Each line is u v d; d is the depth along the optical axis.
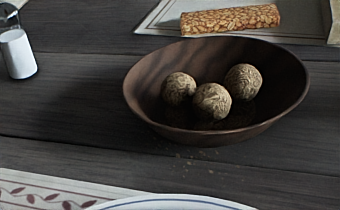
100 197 0.353
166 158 0.380
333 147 0.355
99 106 0.457
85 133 0.427
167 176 0.364
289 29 0.501
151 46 0.531
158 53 0.417
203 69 0.423
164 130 0.333
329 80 0.420
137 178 0.369
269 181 0.340
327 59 0.446
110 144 0.408
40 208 0.356
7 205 0.365
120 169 0.380
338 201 0.315
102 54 0.542
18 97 0.499
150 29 0.563
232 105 0.379
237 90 0.357
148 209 0.308
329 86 0.413
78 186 0.367
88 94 0.477
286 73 0.370
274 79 0.382
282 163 0.352
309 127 0.377
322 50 0.460
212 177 0.354
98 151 0.404
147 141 0.402
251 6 0.528
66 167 0.395
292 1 0.550
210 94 0.339
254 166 0.358
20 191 0.375
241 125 0.367
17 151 0.425
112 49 0.543
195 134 0.319
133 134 0.413
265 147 0.368
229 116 0.379
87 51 0.551
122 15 0.611
